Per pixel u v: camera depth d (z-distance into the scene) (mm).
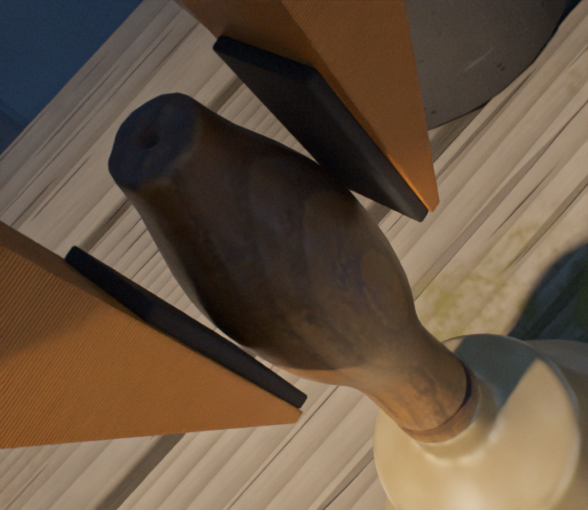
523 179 260
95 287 83
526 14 260
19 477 307
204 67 369
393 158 98
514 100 276
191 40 384
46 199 381
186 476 270
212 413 92
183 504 266
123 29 417
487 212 261
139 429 84
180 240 96
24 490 303
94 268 88
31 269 67
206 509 261
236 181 94
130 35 411
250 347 112
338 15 81
